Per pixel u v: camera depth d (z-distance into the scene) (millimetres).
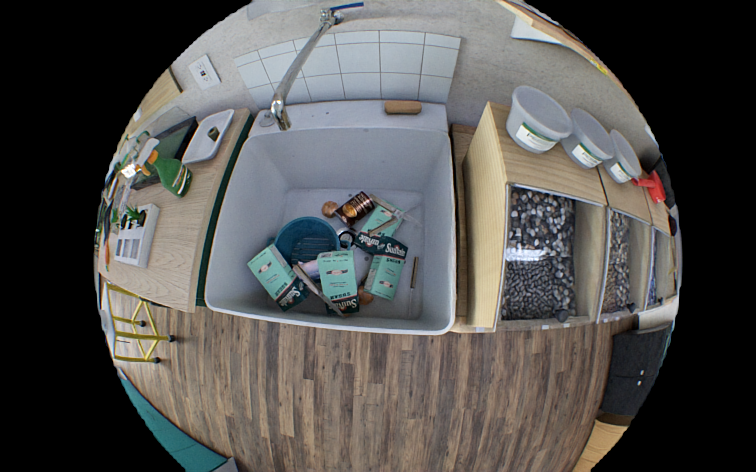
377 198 808
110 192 510
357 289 698
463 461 1097
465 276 552
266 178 729
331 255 624
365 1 280
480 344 1273
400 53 440
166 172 402
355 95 590
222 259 546
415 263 796
